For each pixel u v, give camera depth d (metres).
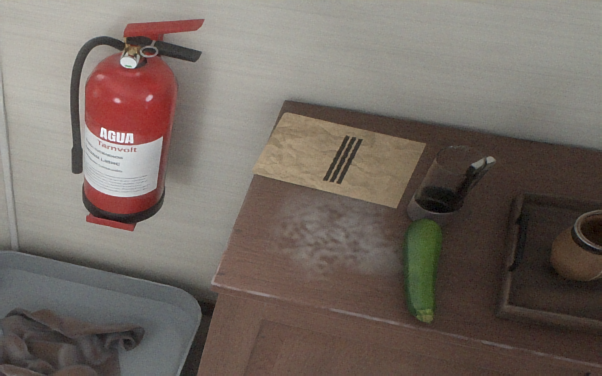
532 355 1.476
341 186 1.643
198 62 1.750
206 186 2.050
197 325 2.297
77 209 2.260
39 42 1.819
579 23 1.484
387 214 1.612
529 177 1.644
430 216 1.569
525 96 1.624
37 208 2.303
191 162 1.995
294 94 1.753
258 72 1.731
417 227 1.536
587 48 1.517
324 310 1.525
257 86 1.761
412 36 1.579
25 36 1.816
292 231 1.599
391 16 1.557
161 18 1.686
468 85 1.634
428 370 1.624
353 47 1.628
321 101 1.750
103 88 1.668
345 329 1.582
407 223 1.601
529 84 1.601
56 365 2.420
